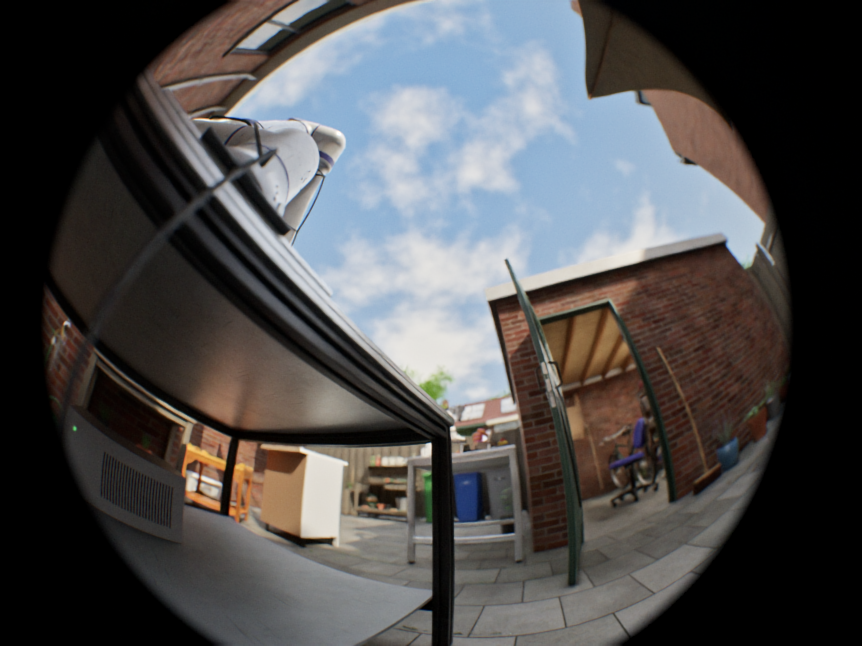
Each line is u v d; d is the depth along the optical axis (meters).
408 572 1.010
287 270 0.267
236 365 0.450
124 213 0.139
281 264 0.259
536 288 2.362
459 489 3.793
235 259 0.206
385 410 0.473
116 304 0.274
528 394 1.872
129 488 0.191
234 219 0.200
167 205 0.126
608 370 3.866
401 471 4.905
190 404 0.814
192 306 0.301
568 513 0.697
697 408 1.007
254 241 0.225
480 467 2.287
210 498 1.415
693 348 1.259
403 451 5.216
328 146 0.742
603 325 2.786
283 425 0.814
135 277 0.231
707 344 1.168
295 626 0.149
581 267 2.243
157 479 0.293
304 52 1.887
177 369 0.508
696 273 1.518
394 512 3.916
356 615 0.247
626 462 1.734
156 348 0.420
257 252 0.237
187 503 1.119
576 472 1.160
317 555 1.135
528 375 1.966
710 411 0.899
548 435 1.609
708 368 1.075
